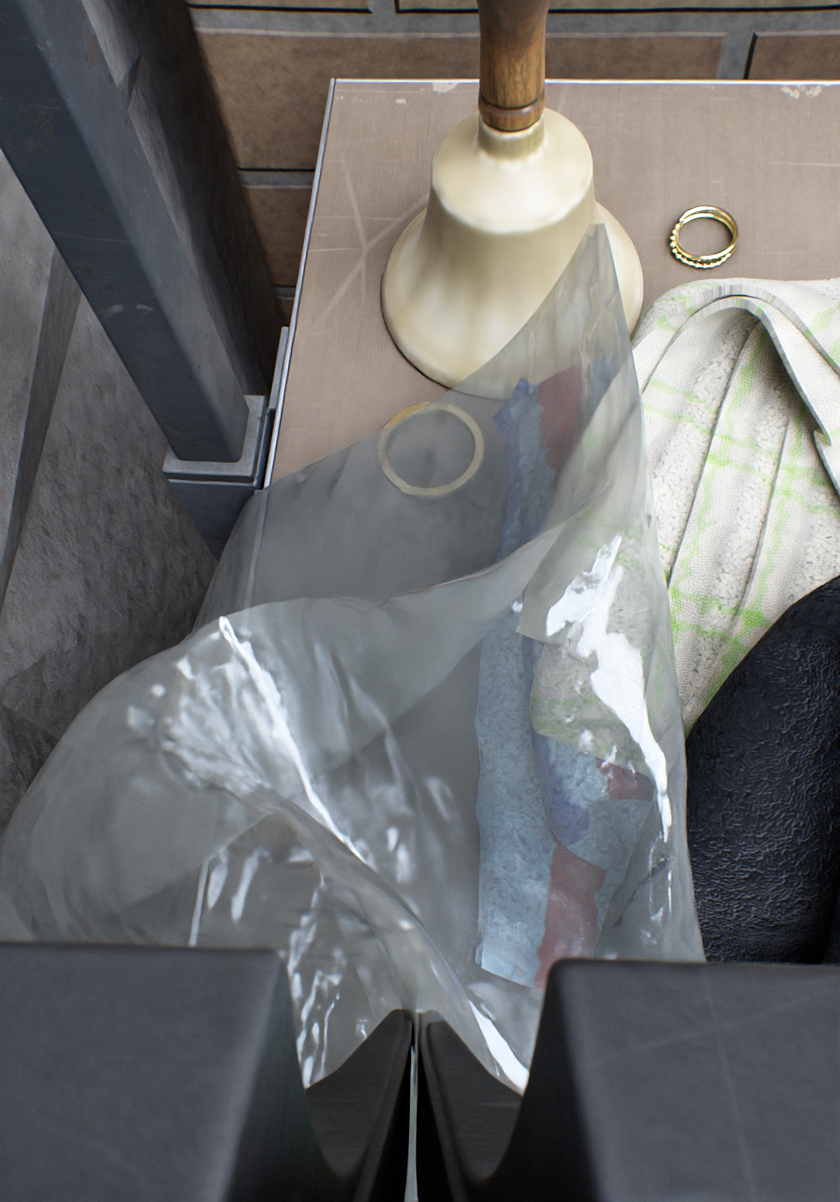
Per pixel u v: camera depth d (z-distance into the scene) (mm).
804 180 340
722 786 206
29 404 343
